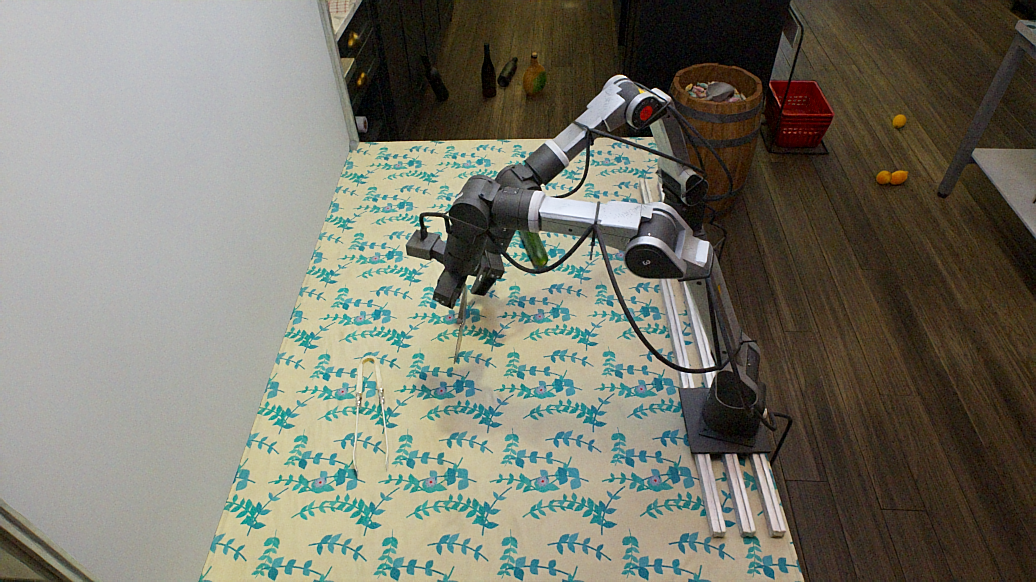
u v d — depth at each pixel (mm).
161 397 860
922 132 3261
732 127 2449
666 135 1215
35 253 644
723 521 972
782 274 2553
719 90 2577
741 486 1012
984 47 3924
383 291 1370
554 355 1235
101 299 743
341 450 1099
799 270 2566
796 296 2465
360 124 2707
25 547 601
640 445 1092
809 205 2860
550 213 878
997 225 2733
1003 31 4080
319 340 1276
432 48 3666
